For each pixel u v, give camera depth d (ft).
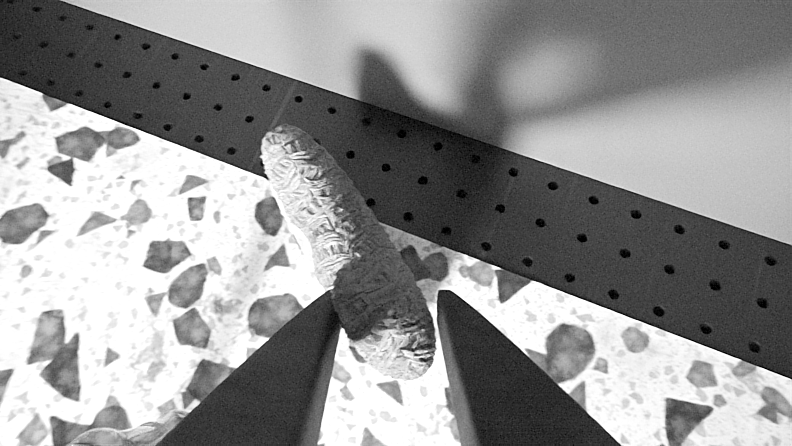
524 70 0.640
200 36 0.943
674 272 0.788
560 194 0.843
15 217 0.894
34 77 1.000
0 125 0.961
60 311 0.831
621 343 0.753
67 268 0.855
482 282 0.798
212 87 0.963
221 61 0.981
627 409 0.723
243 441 0.250
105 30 1.027
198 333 0.803
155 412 0.767
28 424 0.775
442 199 0.855
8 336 0.823
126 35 1.019
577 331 0.763
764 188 0.672
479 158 0.879
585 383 0.738
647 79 0.564
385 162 0.885
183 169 0.902
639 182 0.793
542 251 0.814
